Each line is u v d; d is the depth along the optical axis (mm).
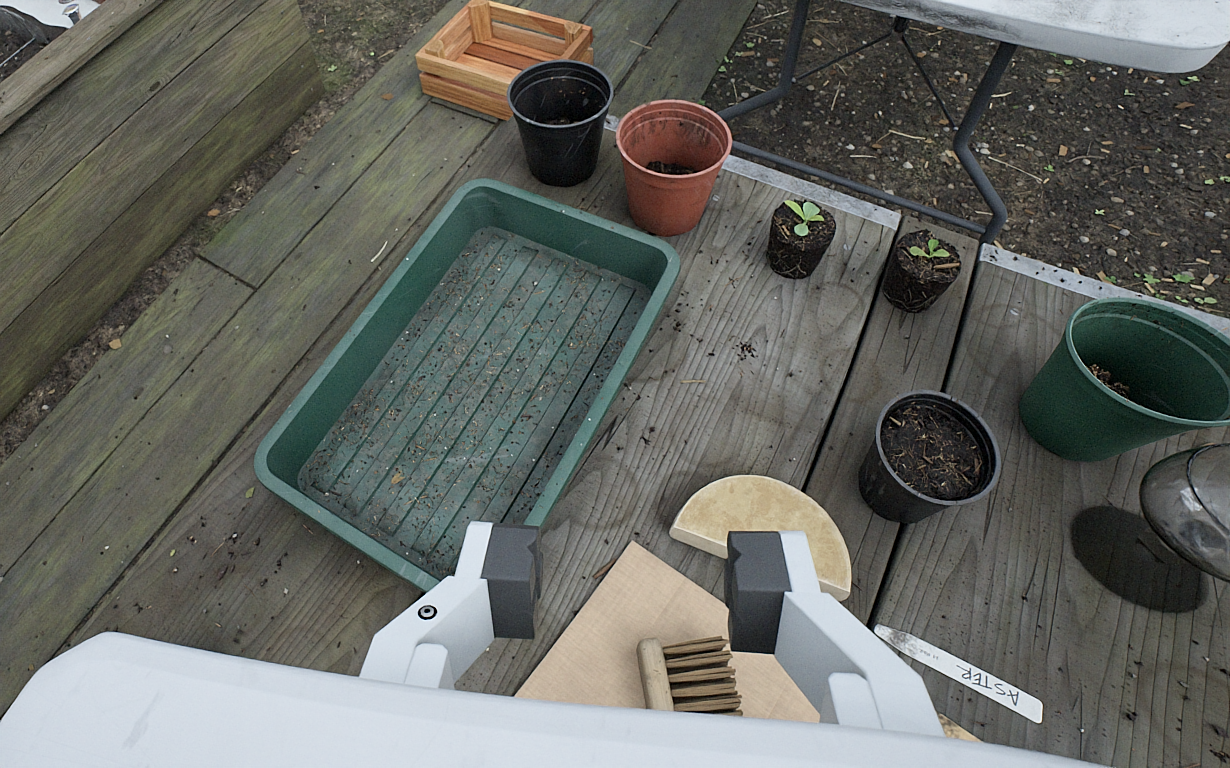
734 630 126
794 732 89
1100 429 484
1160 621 459
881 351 624
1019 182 1613
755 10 2204
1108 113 1696
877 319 644
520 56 2202
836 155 1782
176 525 648
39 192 1608
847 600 505
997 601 482
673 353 667
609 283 728
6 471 1639
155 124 1811
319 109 2257
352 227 1925
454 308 741
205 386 1696
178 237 2016
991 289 637
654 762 89
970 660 464
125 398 1715
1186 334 481
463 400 675
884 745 85
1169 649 449
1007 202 1592
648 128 747
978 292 638
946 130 1760
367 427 675
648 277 709
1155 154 1594
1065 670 451
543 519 543
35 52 1731
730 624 130
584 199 803
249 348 1742
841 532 537
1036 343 595
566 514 594
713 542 530
